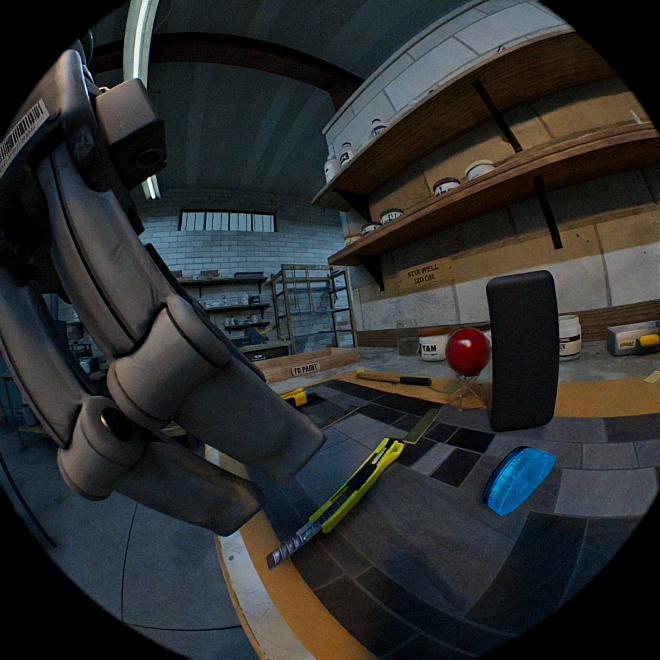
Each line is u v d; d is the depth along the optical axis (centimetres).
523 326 12.7
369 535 7.5
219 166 192.6
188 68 59.8
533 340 12.2
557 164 17.5
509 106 24.8
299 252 293.5
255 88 103.6
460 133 41.5
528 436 11.1
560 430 9.2
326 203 84.7
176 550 36.6
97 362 127.1
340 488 11.3
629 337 9.7
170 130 113.6
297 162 219.4
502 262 42.9
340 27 54.1
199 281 200.9
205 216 234.2
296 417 5.1
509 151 32.5
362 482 11.4
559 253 29.0
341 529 8.3
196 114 109.7
